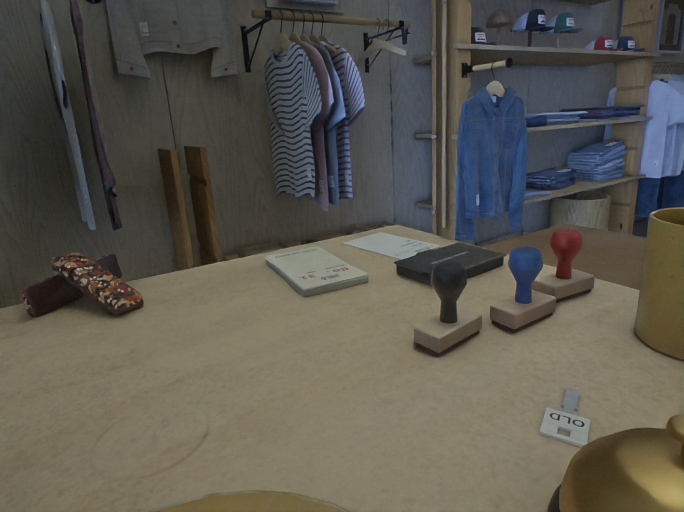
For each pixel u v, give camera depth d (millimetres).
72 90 1711
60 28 1654
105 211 1853
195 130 1976
